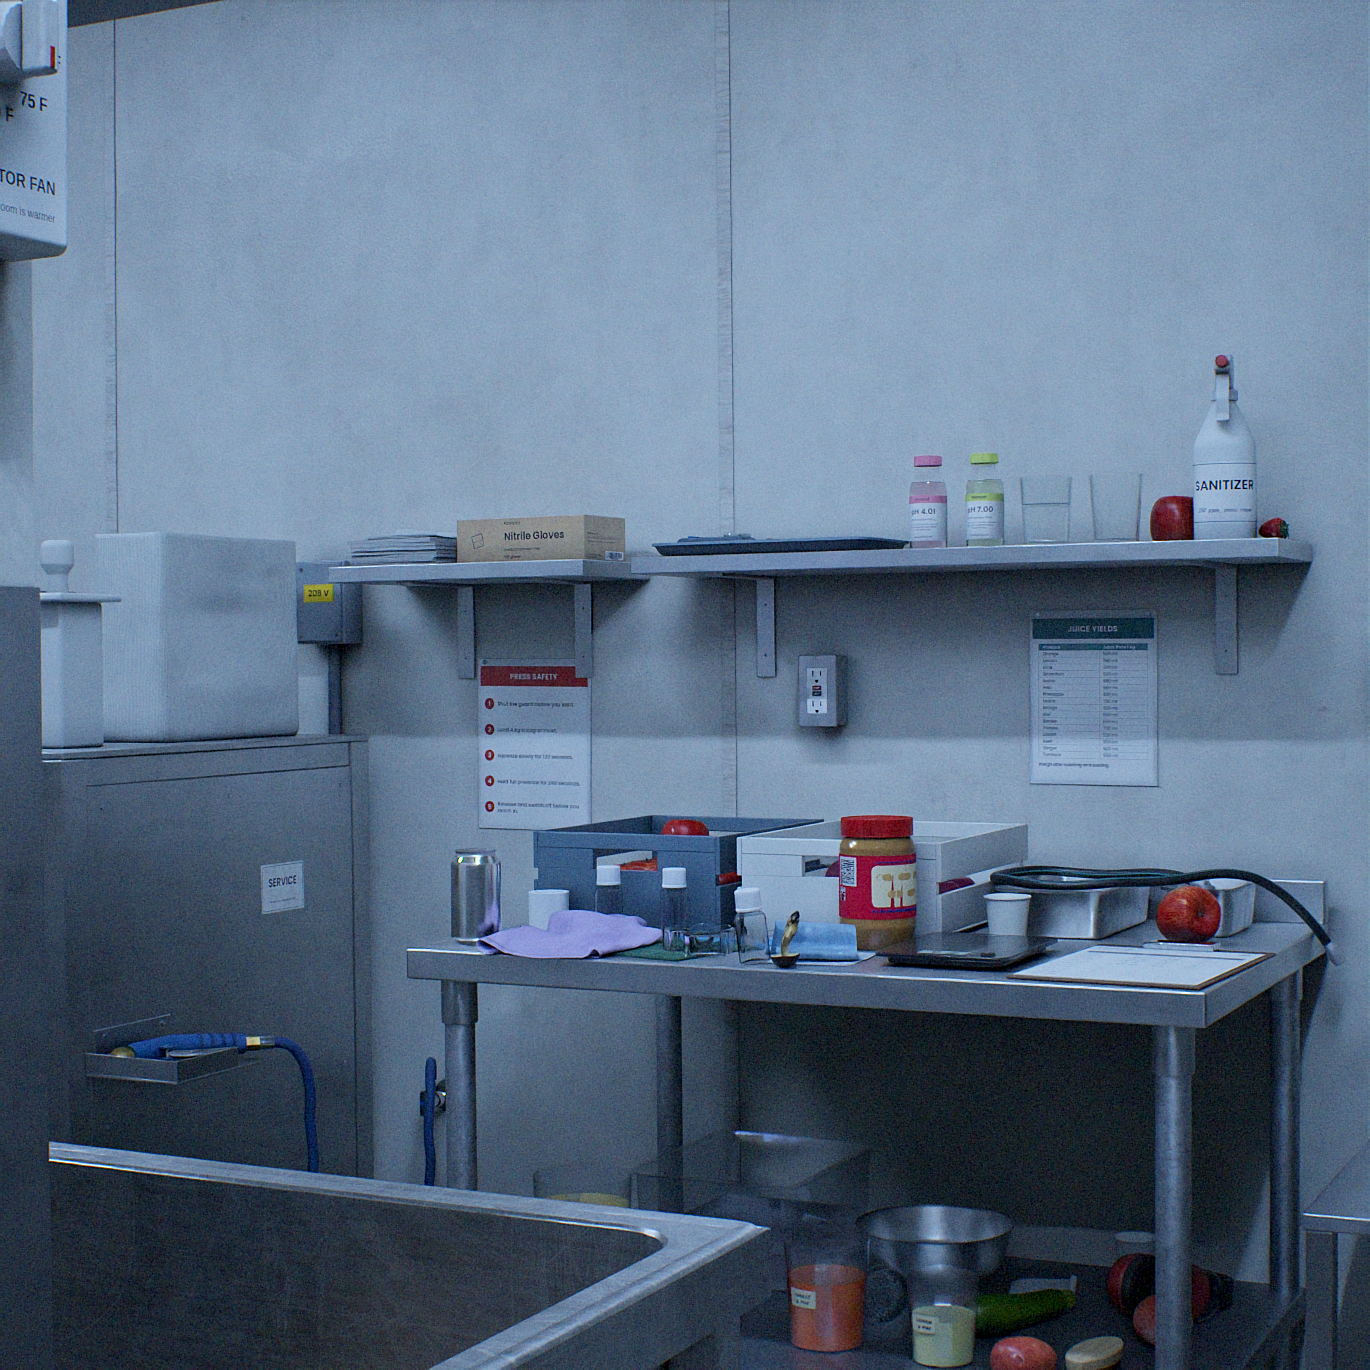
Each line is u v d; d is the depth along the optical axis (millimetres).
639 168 3611
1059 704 3315
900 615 3425
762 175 3517
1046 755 3325
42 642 3251
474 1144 2971
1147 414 3254
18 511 851
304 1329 1595
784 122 3499
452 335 3769
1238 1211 3209
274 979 3546
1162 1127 2548
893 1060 3438
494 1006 3748
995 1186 3369
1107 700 3283
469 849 3020
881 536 3437
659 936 2952
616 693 3640
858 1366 2792
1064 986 2565
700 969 2766
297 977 3600
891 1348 2864
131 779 3252
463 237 3757
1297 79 3153
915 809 3418
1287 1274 3082
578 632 3664
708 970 2761
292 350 3912
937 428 3396
